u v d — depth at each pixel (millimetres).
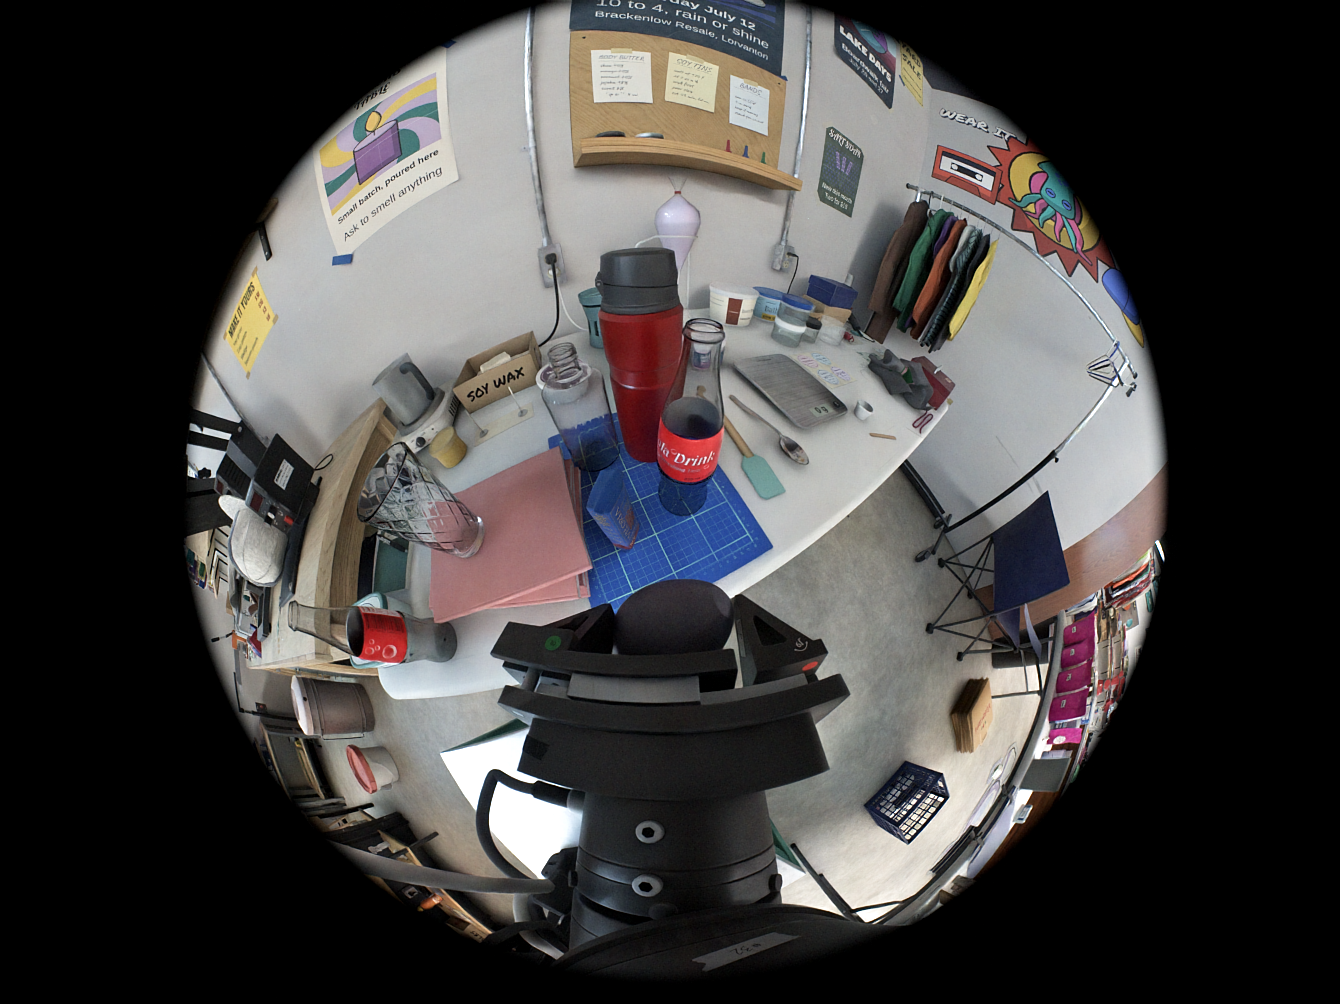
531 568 208
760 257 583
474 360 413
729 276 624
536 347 455
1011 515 485
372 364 265
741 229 478
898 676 619
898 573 904
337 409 230
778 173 251
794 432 368
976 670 447
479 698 577
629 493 298
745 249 546
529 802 84
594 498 168
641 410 239
